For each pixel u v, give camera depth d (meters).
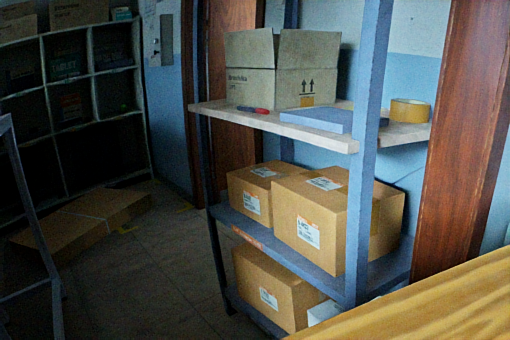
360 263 0.804
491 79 0.603
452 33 0.598
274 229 1.054
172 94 1.884
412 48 0.899
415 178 1.099
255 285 1.255
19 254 1.510
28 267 1.451
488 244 0.927
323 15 1.003
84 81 1.910
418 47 0.888
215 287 1.602
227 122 2.026
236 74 0.865
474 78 0.620
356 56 1.013
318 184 0.969
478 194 0.731
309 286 1.196
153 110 2.186
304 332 0.204
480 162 0.696
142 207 2.094
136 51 1.953
